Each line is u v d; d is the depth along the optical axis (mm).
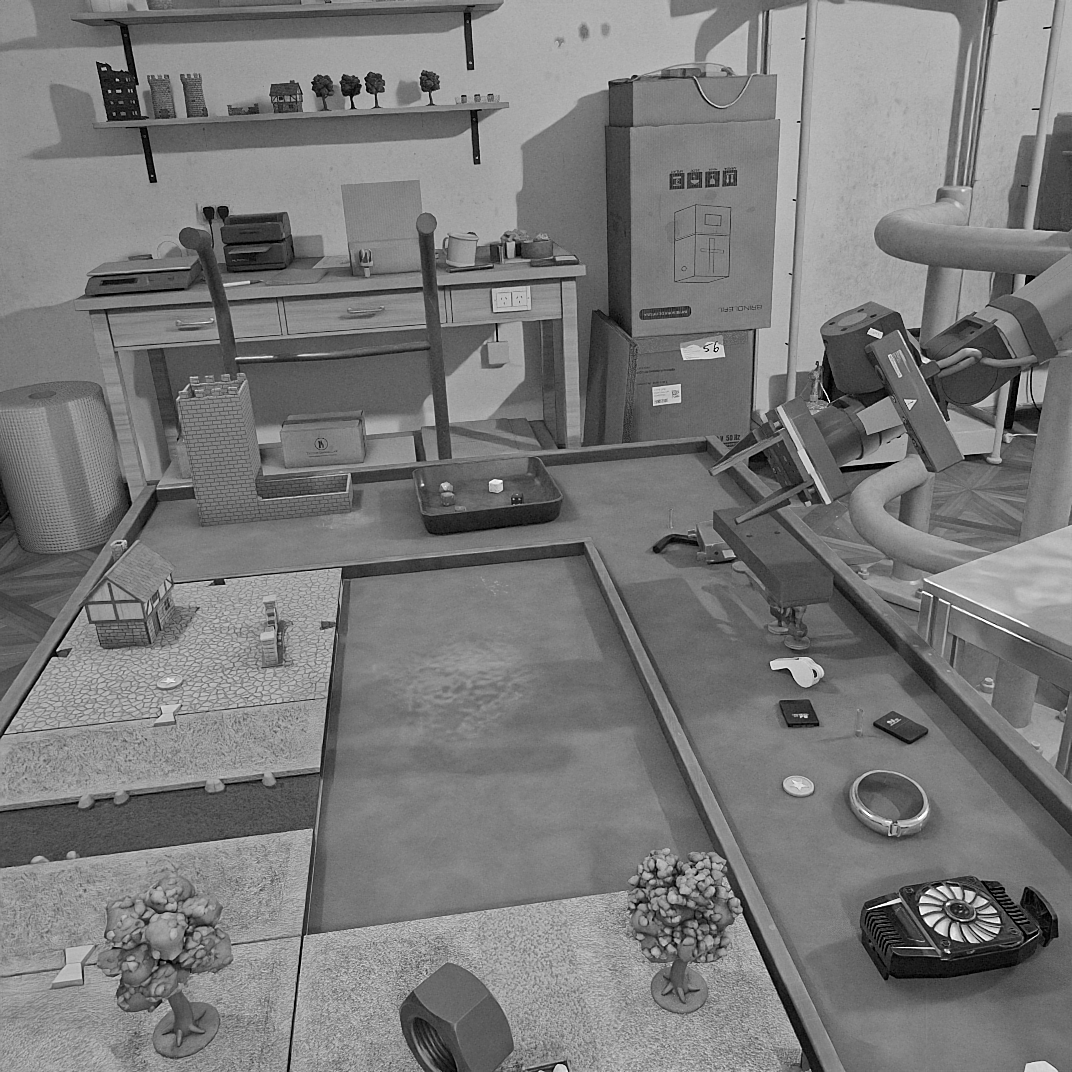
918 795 789
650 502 1420
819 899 702
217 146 3294
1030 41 3527
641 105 3024
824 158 3586
